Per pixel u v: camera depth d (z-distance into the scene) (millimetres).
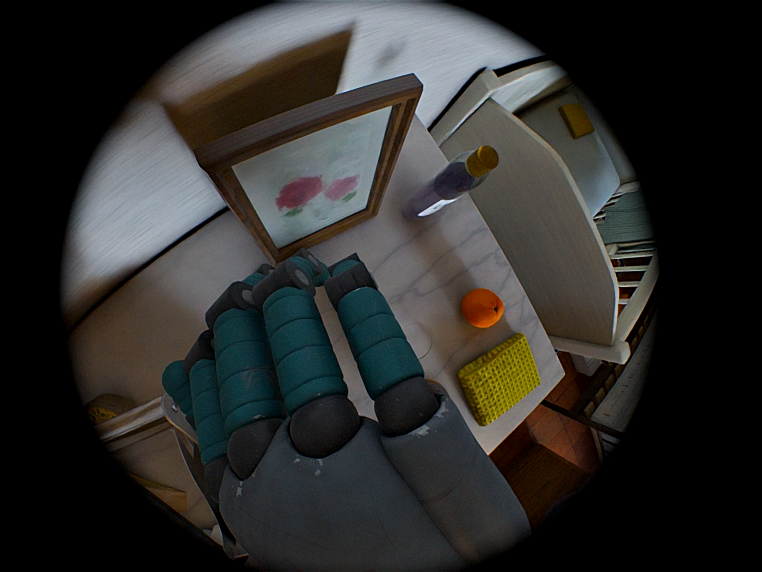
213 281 324
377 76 264
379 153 244
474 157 231
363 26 178
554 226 486
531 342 429
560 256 515
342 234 359
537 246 554
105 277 264
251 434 61
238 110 190
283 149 177
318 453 54
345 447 54
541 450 1483
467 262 400
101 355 291
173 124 159
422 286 384
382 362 60
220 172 154
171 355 312
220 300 89
